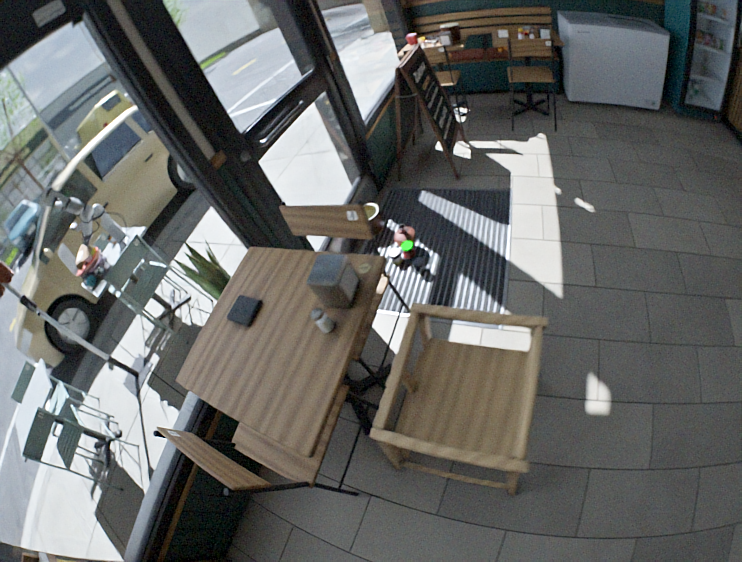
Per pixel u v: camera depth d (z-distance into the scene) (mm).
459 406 795
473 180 2117
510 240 1701
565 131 2164
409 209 2131
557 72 2373
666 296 1133
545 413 1091
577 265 1451
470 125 2597
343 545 979
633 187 1600
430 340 954
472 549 837
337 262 801
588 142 2000
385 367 1457
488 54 2564
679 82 1644
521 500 904
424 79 1877
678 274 1158
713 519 417
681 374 893
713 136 1549
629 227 1451
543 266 1525
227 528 1053
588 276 1389
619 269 1336
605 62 1898
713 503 465
